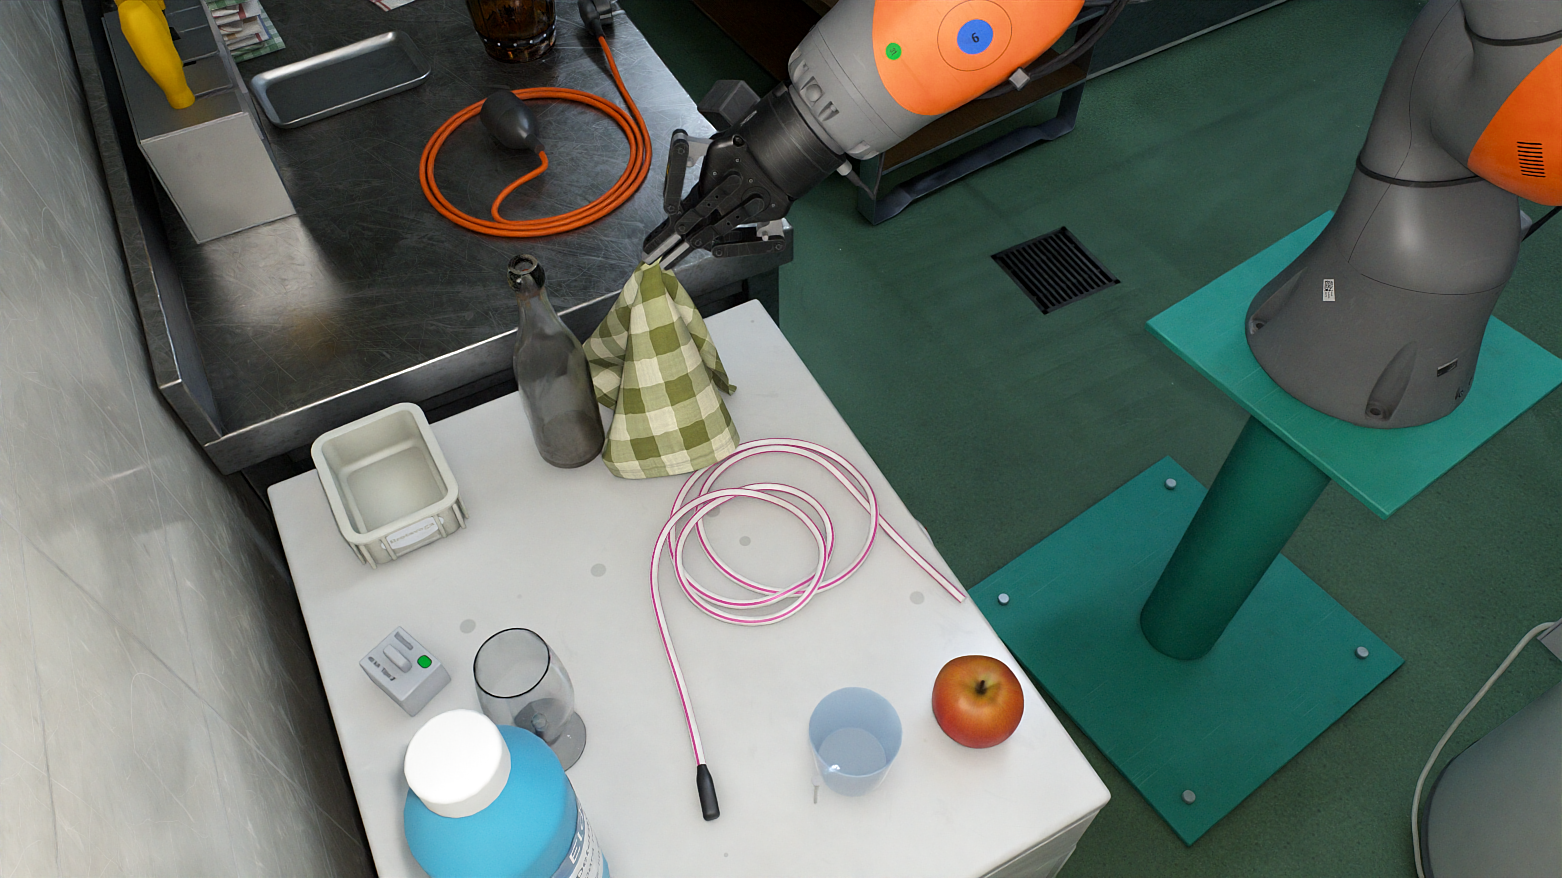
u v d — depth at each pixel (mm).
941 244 2391
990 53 720
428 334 1034
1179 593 1660
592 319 1076
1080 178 2517
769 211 839
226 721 721
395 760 837
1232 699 1738
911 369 2176
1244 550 1504
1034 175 2525
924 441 2068
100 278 890
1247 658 1780
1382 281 1082
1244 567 1536
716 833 801
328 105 1243
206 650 743
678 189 817
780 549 946
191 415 929
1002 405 2118
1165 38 2764
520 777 591
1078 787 819
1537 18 818
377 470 996
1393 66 1026
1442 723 1727
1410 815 1642
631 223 1125
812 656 885
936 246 2387
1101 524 1937
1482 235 1046
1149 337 2220
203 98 1145
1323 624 1816
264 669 873
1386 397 1170
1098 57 2680
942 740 842
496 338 1033
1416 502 1974
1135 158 2557
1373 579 1881
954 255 2369
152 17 975
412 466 998
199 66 1078
